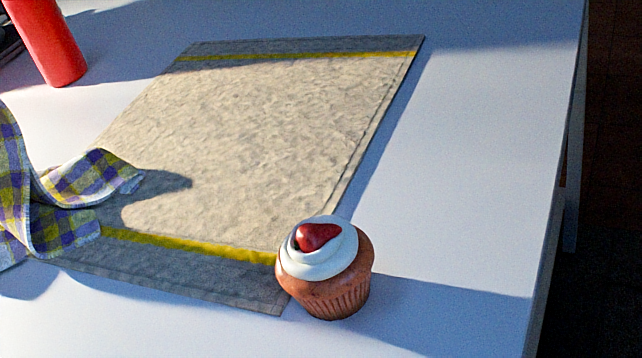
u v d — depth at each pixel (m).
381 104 0.644
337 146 0.603
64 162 0.731
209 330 0.463
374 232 0.503
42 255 0.571
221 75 0.795
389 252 0.481
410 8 0.825
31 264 0.585
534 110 0.577
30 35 0.859
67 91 0.906
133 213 0.602
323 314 0.434
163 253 0.542
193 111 0.736
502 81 0.630
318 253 0.403
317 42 0.800
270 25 0.896
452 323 0.414
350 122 0.631
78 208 0.635
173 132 0.708
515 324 0.399
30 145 0.794
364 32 0.799
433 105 0.626
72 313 0.515
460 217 0.491
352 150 0.592
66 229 0.592
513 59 0.659
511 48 0.678
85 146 0.749
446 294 0.434
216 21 0.967
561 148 0.526
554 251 1.273
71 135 0.784
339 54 0.757
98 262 0.555
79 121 0.810
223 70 0.805
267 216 0.546
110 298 0.518
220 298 0.481
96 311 0.510
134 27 1.052
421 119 0.611
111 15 1.147
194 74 0.819
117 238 0.576
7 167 0.573
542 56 0.649
